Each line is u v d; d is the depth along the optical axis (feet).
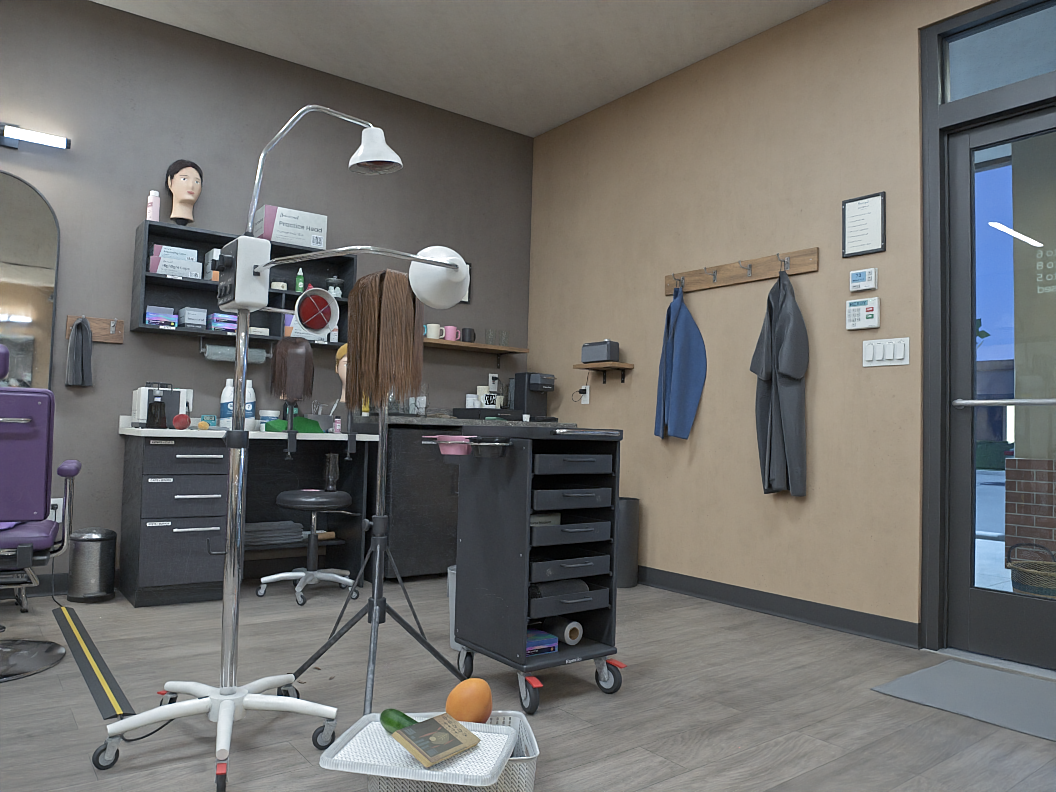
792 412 11.452
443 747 5.183
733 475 12.640
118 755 5.918
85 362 11.661
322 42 13.372
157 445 11.124
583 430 7.633
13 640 8.918
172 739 6.499
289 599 12.005
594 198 15.773
